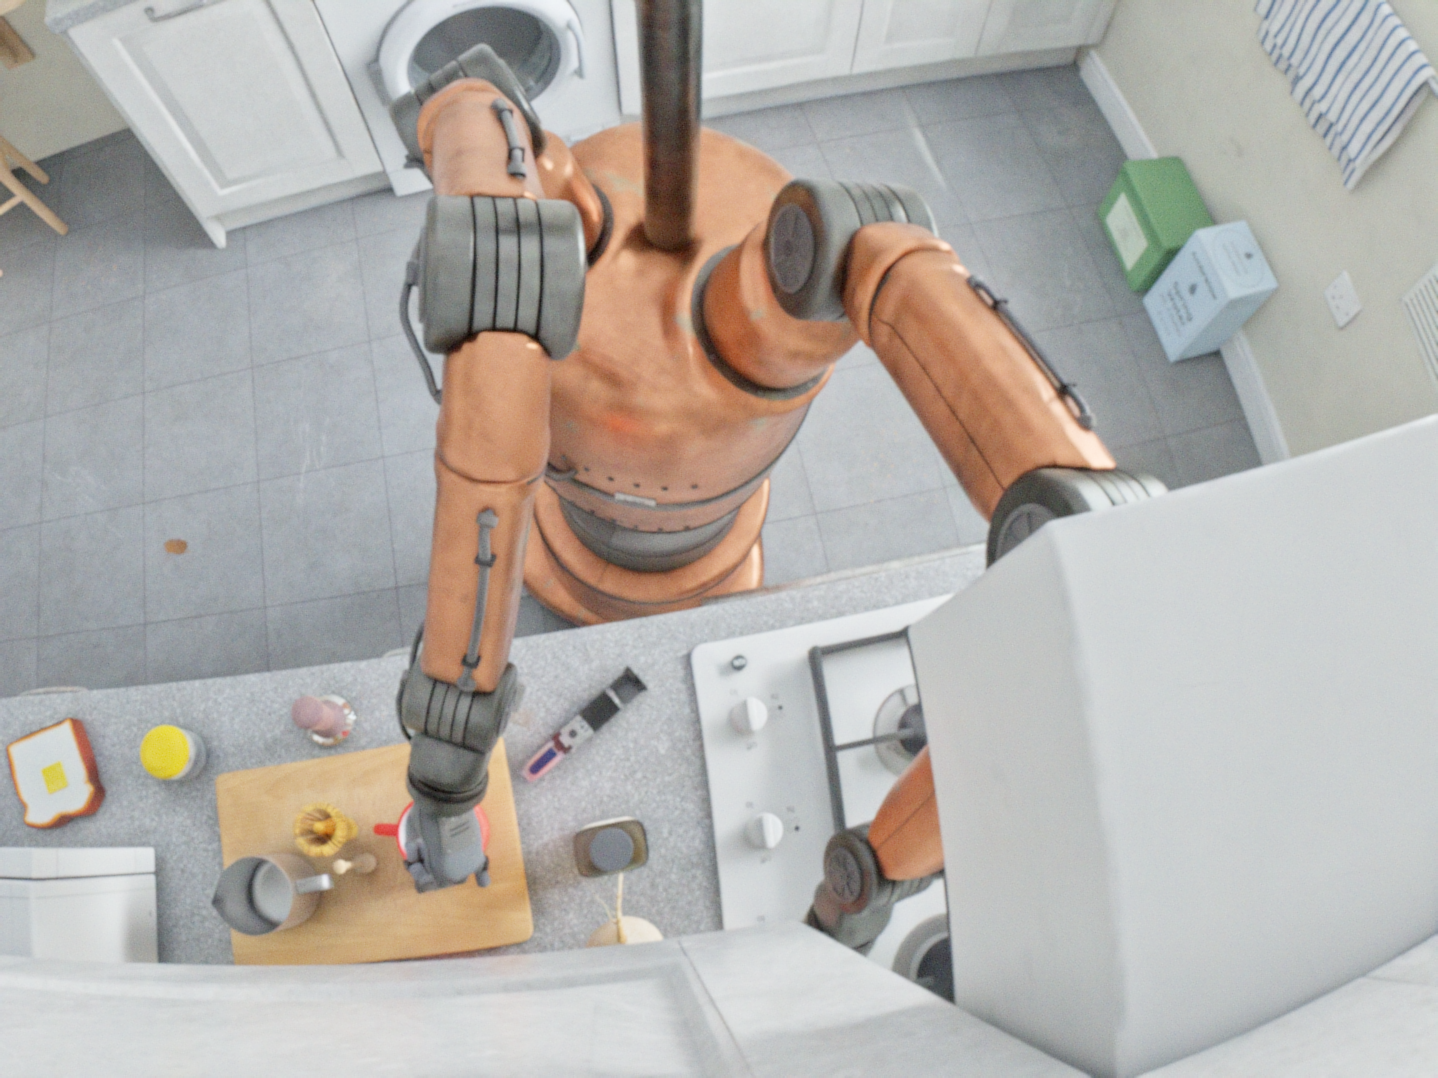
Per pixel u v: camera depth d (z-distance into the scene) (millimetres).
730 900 805
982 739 194
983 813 193
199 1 1703
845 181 591
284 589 2099
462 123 625
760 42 1761
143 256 2598
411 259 556
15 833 1134
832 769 784
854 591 862
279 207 2437
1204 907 112
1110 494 344
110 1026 358
